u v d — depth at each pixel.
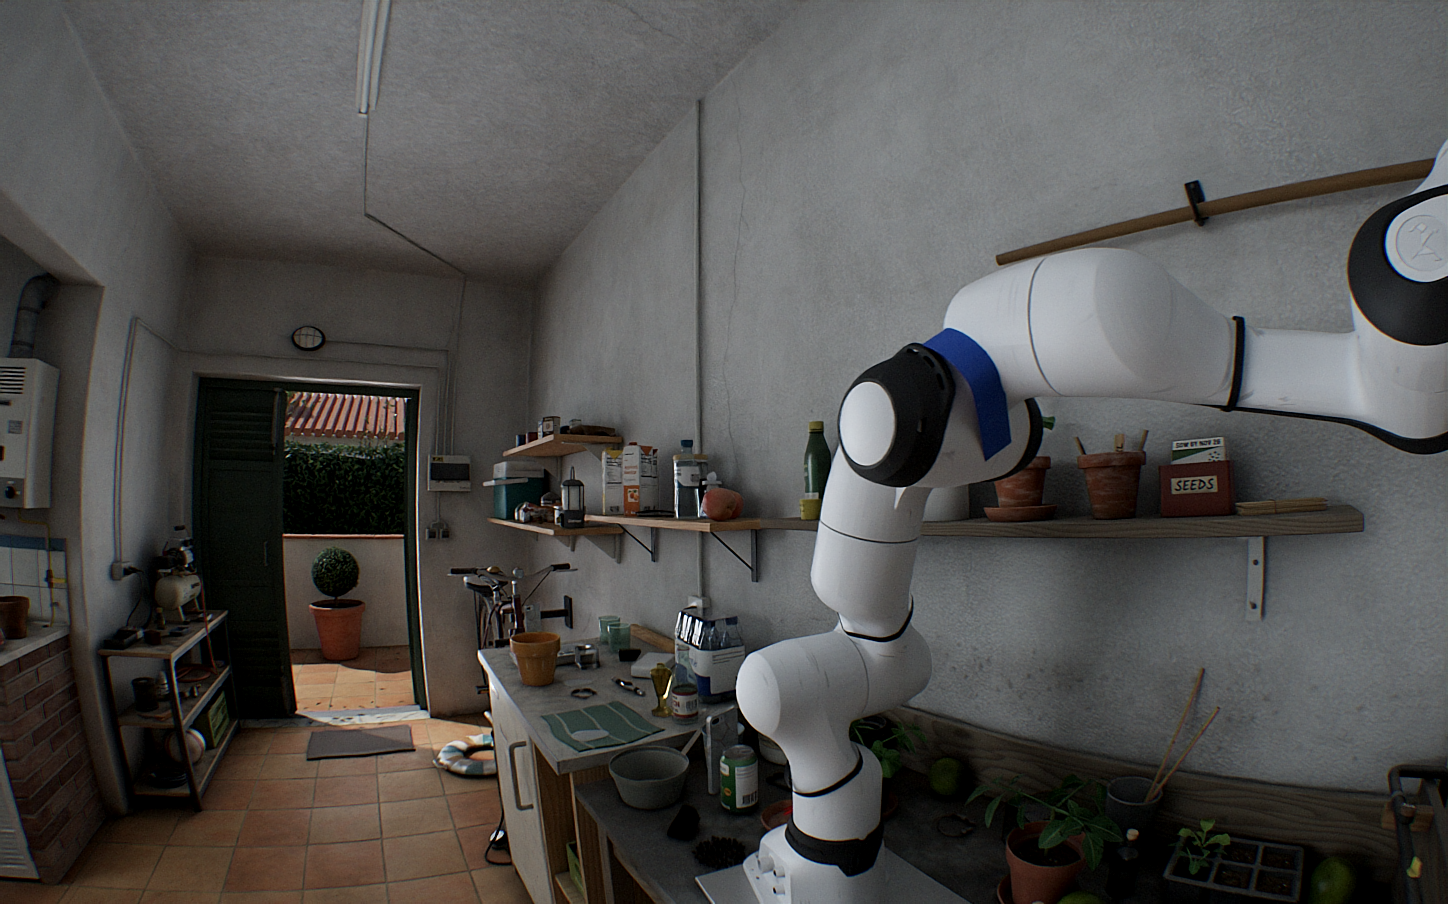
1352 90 0.379
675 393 1.882
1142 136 0.676
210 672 2.066
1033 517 0.730
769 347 1.472
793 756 0.573
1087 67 0.736
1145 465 0.702
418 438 3.180
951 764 0.849
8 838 0.560
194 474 2.431
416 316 3.203
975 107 0.940
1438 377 0.140
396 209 2.384
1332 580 0.458
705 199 1.780
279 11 1.038
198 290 2.362
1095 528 0.617
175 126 1.317
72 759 0.966
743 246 1.589
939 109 1.012
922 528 0.846
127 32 0.808
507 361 3.541
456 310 3.356
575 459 2.716
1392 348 0.157
